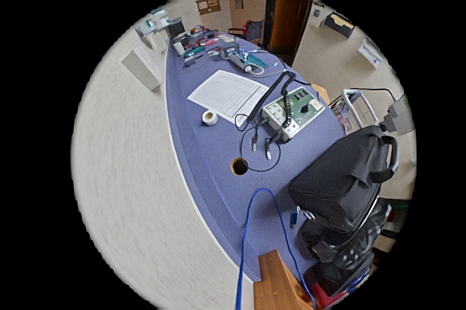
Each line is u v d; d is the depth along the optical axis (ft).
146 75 0.336
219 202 0.727
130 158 0.235
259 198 0.829
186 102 1.044
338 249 0.493
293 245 0.720
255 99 1.003
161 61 0.731
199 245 0.349
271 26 2.863
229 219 0.707
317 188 0.441
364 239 0.317
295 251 0.702
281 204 0.810
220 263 0.363
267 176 0.860
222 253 0.446
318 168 0.635
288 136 0.781
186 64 1.157
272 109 0.822
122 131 0.212
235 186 0.854
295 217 0.758
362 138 0.411
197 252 0.305
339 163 0.454
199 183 0.591
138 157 0.279
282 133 0.829
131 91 0.264
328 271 0.394
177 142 0.597
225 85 1.061
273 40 3.831
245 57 1.138
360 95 0.791
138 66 0.237
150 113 0.436
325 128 0.923
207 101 1.024
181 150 0.585
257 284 0.376
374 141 0.288
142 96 0.367
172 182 0.444
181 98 0.979
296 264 0.646
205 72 1.146
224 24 4.001
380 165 0.240
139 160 0.281
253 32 2.927
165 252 0.180
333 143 0.849
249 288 0.321
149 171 0.319
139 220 0.171
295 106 0.825
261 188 0.831
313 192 0.448
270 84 1.047
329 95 3.179
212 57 1.240
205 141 0.936
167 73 0.788
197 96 1.049
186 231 0.342
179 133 0.622
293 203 0.806
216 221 0.517
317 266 0.556
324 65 2.370
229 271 0.357
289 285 0.274
